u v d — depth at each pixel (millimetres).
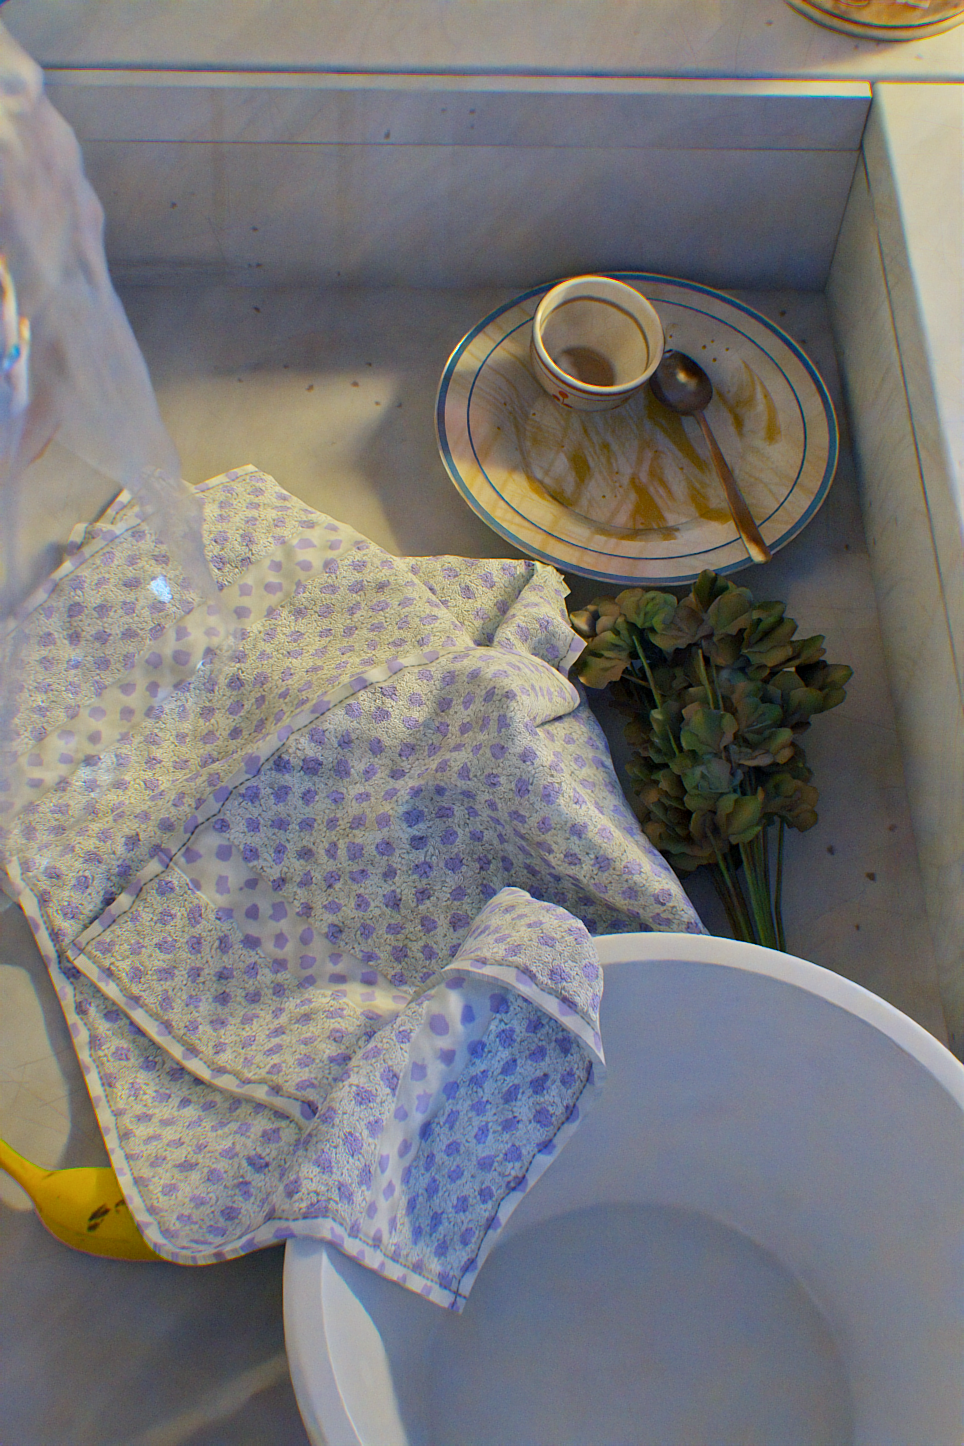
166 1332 968
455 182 1211
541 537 1165
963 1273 907
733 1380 968
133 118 1168
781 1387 967
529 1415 955
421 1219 907
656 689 1104
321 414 1220
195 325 1246
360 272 1258
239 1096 996
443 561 1150
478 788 1028
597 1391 962
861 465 1208
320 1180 863
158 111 1165
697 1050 952
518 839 1041
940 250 1126
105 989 1037
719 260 1263
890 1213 942
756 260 1264
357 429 1217
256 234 1233
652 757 1098
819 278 1277
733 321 1245
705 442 1219
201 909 1052
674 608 1113
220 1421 951
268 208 1219
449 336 1253
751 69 1181
